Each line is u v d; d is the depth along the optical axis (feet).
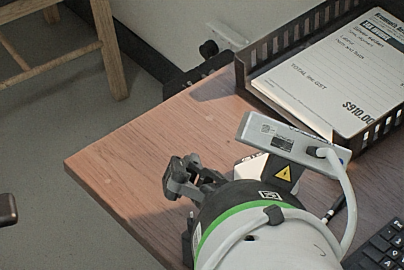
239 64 5.367
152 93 9.006
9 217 5.172
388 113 5.056
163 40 8.729
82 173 5.094
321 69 5.564
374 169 5.073
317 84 5.481
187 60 8.567
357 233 4.791
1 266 7.703
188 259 4.631
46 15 9.657
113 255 7.755
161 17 8.561
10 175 8.353
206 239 2.489
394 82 5.480
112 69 8.660
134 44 9.132
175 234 4.809
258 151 5.175
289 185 2.697
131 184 5.035
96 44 8.437
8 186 8.269
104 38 8.389
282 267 2.151
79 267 7.682
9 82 8.138
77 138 8.635
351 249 4.725
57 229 7.944
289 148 2.660
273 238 2.280
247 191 2.619
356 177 5.038
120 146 5.219
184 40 8.441
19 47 9.480
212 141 5.231
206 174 3.022
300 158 2.667
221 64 7.451
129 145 5.223
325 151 2.550
